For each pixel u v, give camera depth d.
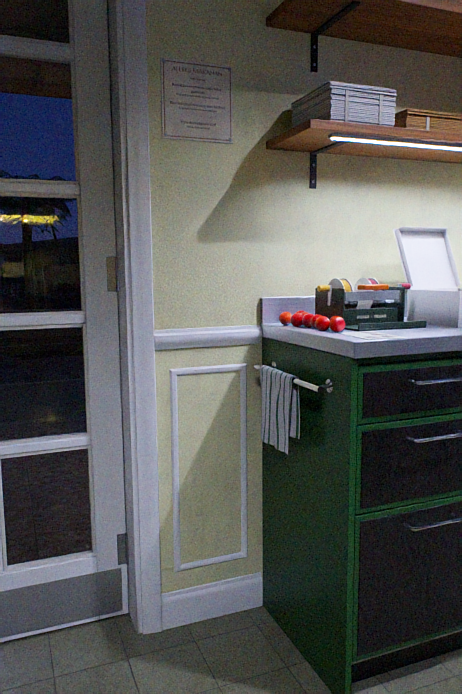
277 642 1.649
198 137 1.582
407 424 1.361
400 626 1.427
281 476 1.648
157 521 1.660
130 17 1.469
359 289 1.573
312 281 1.773
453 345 1.367
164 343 1.605
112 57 1.542
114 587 1.759
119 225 1.586
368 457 1.328
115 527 1.738
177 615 1.724
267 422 1.579
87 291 1.624
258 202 1.675
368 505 1.344
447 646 1.591
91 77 1.559
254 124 1.642
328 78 1.710
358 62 1.741
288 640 1.657
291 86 1.670
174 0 1.518
